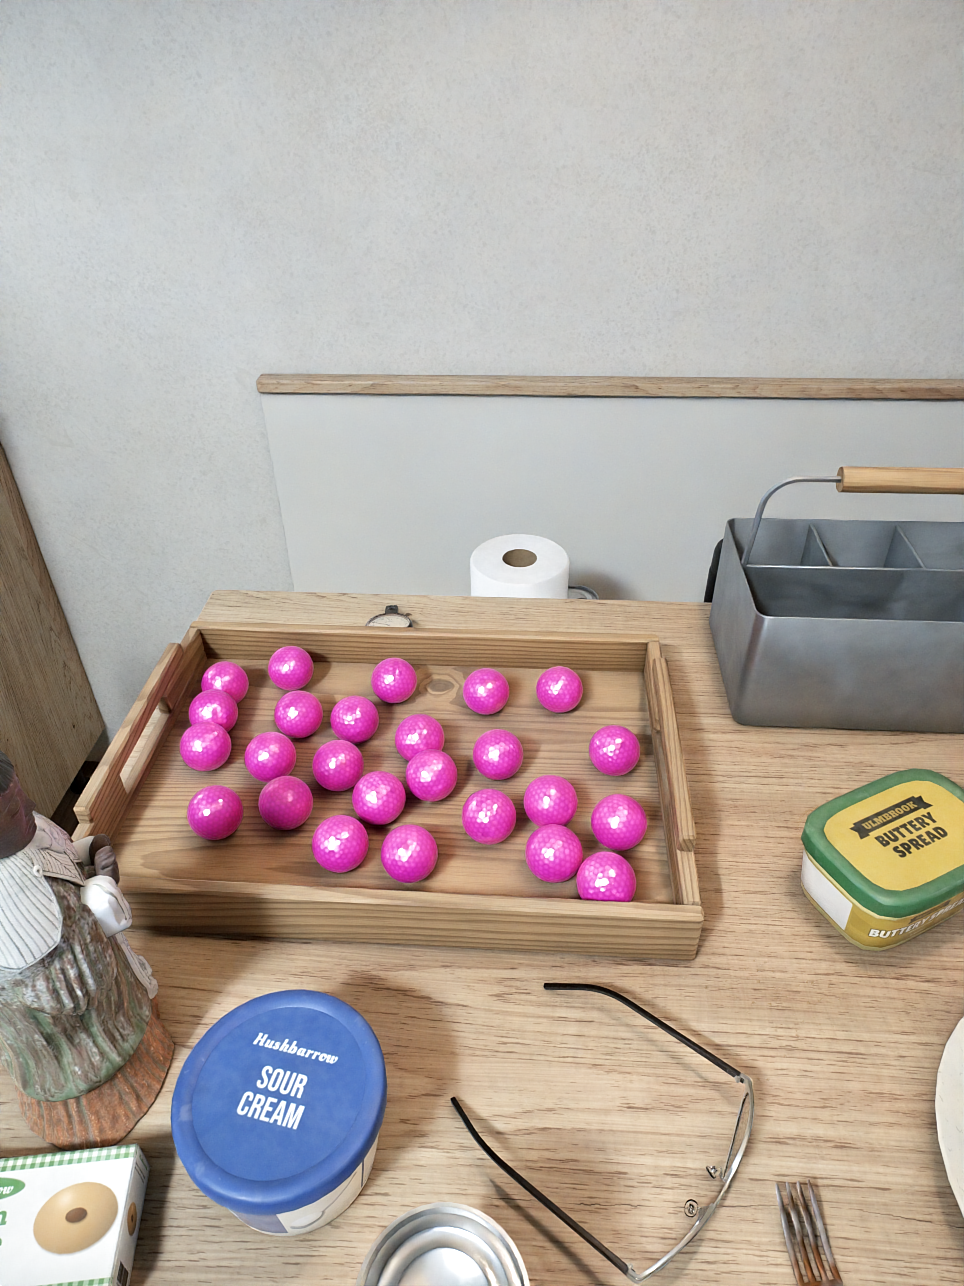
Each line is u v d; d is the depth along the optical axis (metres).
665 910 0.588
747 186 1.116
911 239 1.138
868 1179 0.500
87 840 0.500
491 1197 0.497
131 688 1.725
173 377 1.329
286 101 1.098
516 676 0.850
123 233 1.208
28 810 0.432
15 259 1.241
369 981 0.606
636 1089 0.543
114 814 0.694
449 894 0.602
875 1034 0.568
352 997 0.596
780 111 1.064
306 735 0.773
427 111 1.093
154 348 1.304
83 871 0.479
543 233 1.168
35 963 0.437
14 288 1.266
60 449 1.418
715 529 1.388
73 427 1.392
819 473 1.318
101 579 1.569
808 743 0.784
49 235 1.217
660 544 1.412
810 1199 0.493
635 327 1.232
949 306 1.184
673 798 0.652
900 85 1.040
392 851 0.636
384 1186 0.502
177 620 1.613
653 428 1.295
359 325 1.260
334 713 0.761
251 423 1.365
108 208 1.190
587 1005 0.588
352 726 0.753
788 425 1.277
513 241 1.176
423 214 1.165
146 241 1.212
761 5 1.004
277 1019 0.504
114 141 1.140
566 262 1.187
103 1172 0.483
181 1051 0.568
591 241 1.169
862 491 0.734
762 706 0.785
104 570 1.557
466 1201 0.495
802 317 1.207
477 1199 0.496
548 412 1.292
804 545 0.873
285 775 0.731
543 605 0.965
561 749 0.769
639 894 0.646
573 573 1.458
